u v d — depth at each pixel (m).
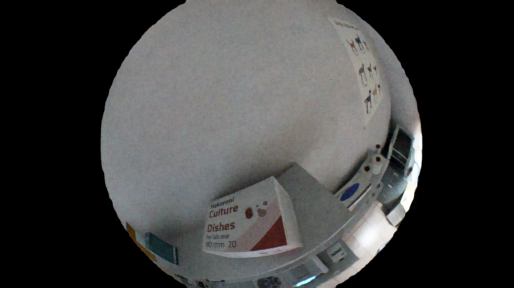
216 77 0.228
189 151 0.265
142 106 0.178
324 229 0.188
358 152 0.553
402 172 0.490
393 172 0.641
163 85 0.187
